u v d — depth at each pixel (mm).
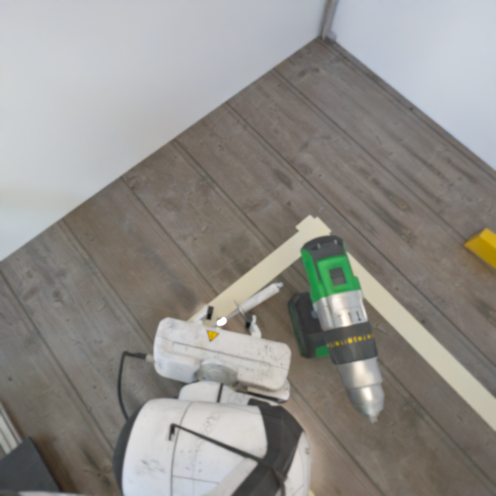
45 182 613
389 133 742
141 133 680
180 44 581
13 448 570
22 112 489
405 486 552
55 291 666
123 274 671
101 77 530
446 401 586
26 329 647
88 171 663
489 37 567
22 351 636
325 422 583
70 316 651
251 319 571
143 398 604
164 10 515
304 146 740
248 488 221
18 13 397
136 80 577
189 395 445
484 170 708
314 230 683
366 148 733
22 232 669
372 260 662
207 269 668
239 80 758
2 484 550
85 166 648
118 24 485
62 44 455
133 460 312
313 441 575
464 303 632
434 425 576
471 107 664
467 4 562
